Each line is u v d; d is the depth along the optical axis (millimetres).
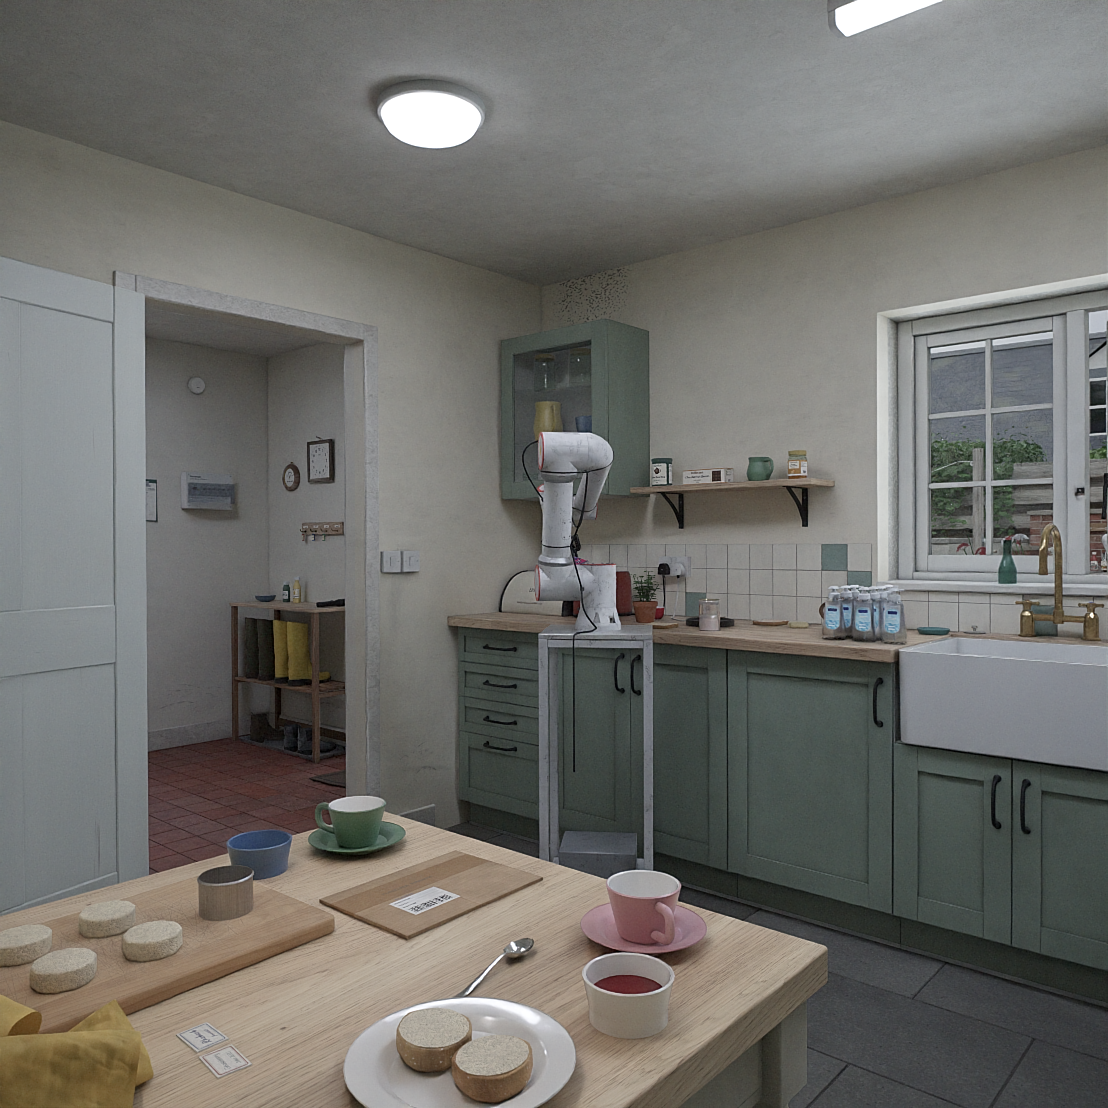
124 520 2798
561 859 2857
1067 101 2523
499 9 2081
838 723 2786
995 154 2871
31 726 2550
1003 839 2468
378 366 3626
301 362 5697
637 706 3279
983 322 3218
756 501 3606
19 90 2436
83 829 2686
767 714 2945
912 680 2610
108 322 2759
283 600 5634
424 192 3172
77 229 2765
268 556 5961
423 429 3802
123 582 2794
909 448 3394
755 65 2332
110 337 2765
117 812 2777
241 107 2543
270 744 5521
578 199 3244
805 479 3250
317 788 4540
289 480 5753
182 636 5521
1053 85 2434
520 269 4074
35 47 2225
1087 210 2833
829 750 2806
